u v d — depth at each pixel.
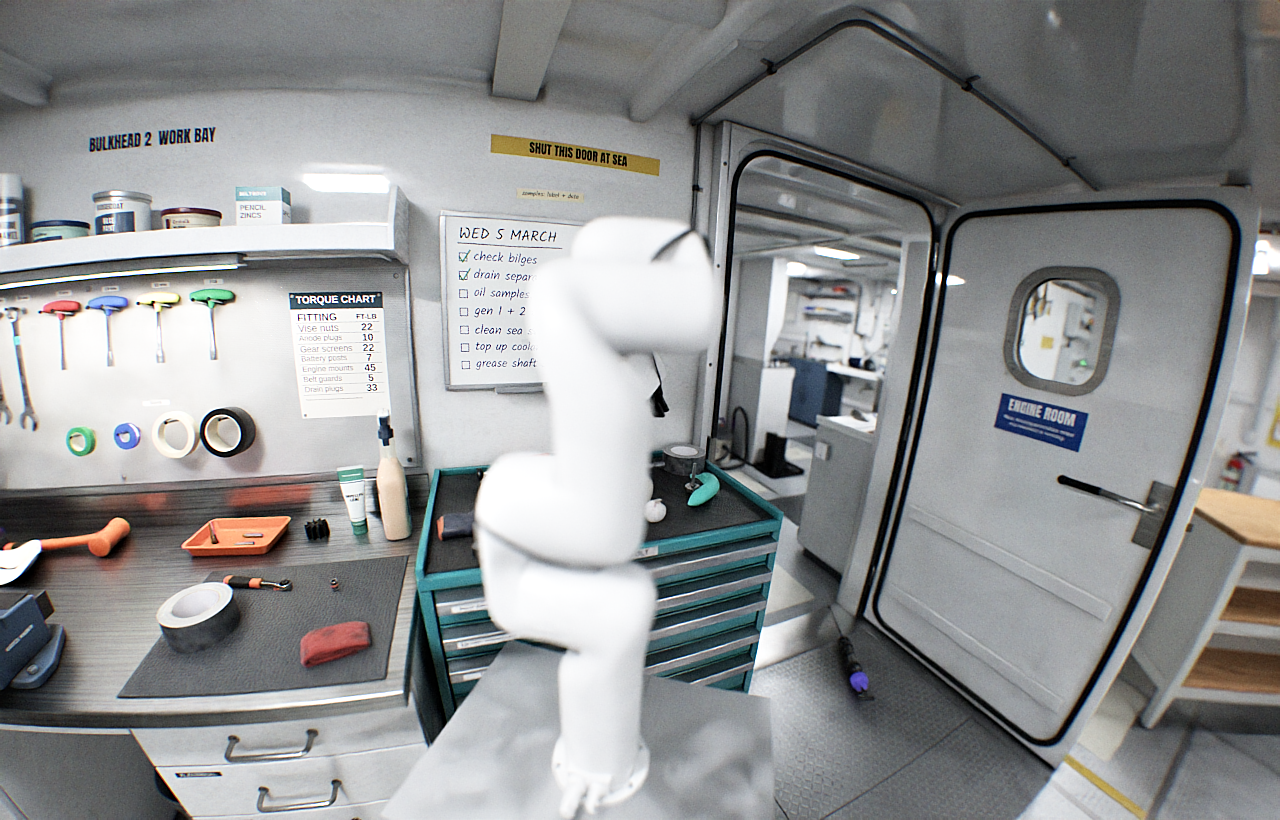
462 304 0.979
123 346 0.685
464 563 0.704
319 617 0.632
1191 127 0.554
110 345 0.653
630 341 0.369
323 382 0.889
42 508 0.653
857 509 2.142
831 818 1.065
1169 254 0.834
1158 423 0.903
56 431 0.654
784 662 1.711
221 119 0.673
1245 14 0.263
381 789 0.601
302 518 0.934
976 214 1.363
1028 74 0.606
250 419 0.820
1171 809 0.824
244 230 0.620
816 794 1.145
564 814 0.407
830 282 5.369
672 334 0.365
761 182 1.537
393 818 0.388
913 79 0.728
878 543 1.881
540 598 0.391
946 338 1.545
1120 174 0.874
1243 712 1.051
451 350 0.996
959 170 1.161
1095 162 0.859
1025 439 1.283
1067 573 1.142
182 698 0.424
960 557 1.516
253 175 0.734
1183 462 0.843
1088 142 0.774
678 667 0.944
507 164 0.938
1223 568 0.987
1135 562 0.953
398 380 0.956
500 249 0.979
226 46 0.573
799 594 2.170
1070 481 1.097
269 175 0.748
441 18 0.622
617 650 0.383
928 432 1.646
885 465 1.819
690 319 0.357
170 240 0.568
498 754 0.492
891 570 1.829
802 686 1.583
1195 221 0.758
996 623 1.364
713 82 0.863
